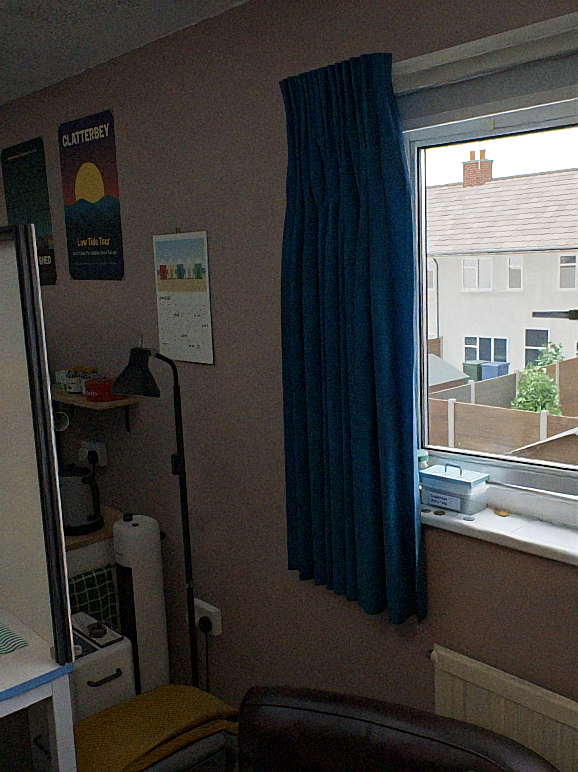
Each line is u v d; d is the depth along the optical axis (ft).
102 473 10.251
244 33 7.024
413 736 5.510
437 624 6.340
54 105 9.771
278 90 6.808
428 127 5.786
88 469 9.245
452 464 6.193
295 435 6.746
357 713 5.808
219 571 8.559
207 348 8.085
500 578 5.819
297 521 6.918
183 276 8.230
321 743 5.869
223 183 7.547
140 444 9.423
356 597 6.546
